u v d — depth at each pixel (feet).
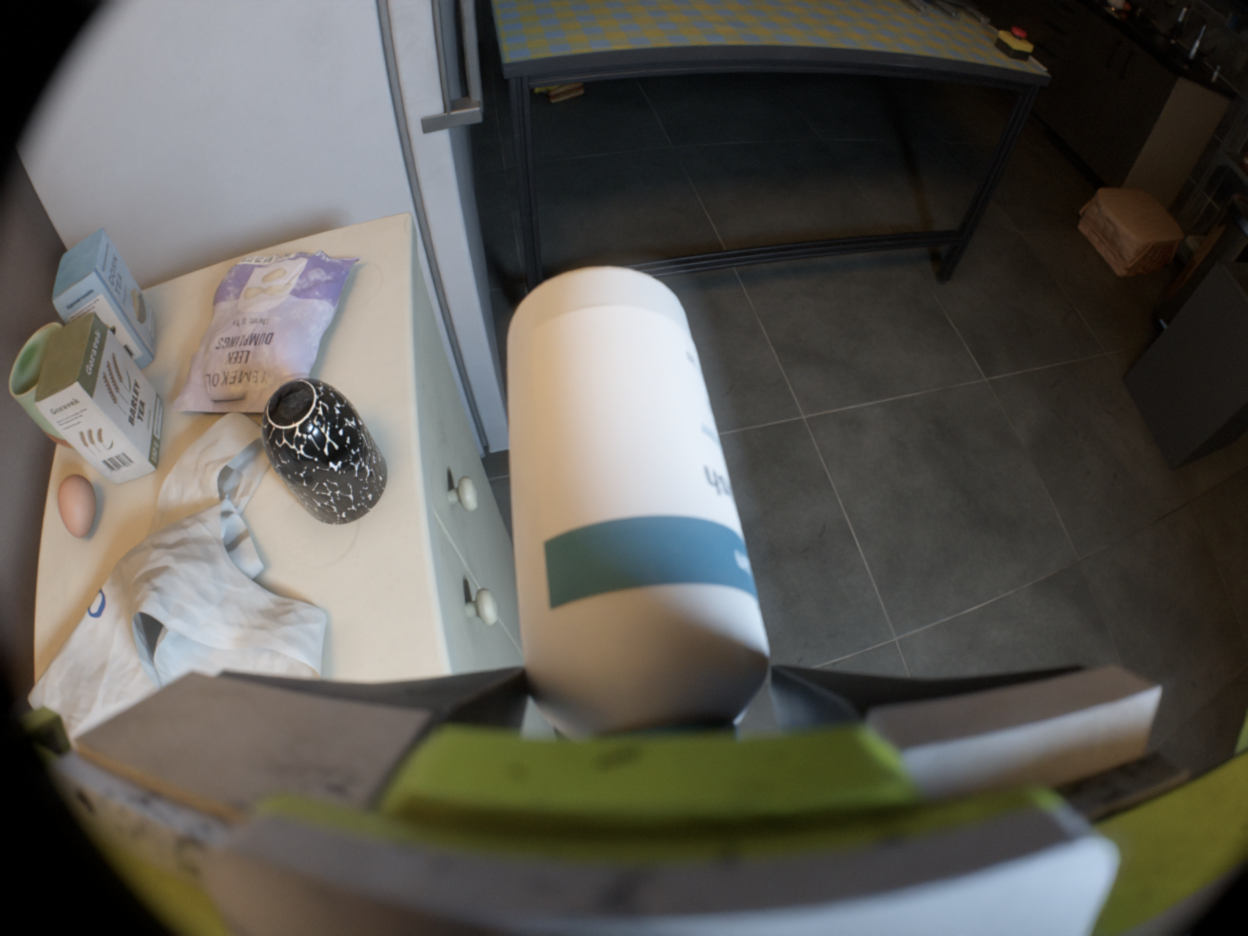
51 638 1.035
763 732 4.005
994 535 4.919
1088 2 6.466
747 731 4.003
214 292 1.707
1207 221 7.483
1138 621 4.537
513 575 3.786
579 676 0.351
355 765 0.167
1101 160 7.680
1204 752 3.811
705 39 3.536
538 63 3.290
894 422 5.430
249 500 1.359
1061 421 5.626
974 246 6.885
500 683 0.329
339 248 1.830
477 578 2.144
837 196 7.067
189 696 0.185
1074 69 7.476
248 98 1.947
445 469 1.967
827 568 4.681
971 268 6.657
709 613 0.373
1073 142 8.117
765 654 0.398
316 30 1.840
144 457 1.299
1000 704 0.212
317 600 1.257
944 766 0.189
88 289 1.200
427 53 2.132
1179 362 5.129
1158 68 5.910
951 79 4.105
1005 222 7.262
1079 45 7.153
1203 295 4.633
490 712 0.301
